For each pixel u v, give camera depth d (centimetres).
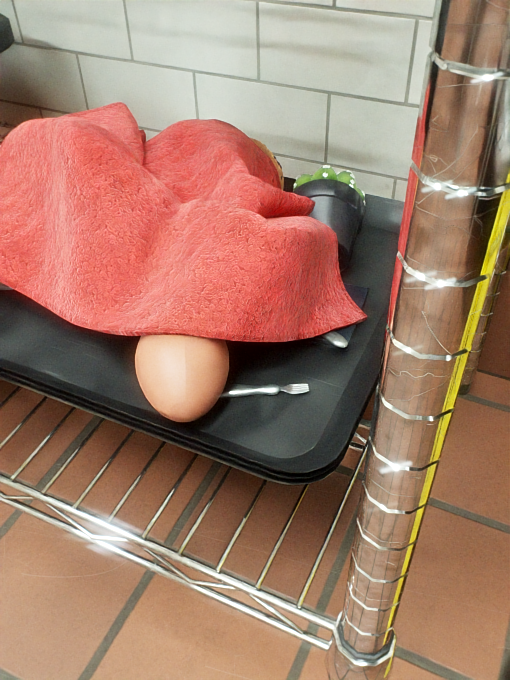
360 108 62.1
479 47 12.3
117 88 73.0
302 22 59.4
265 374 44.2
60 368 45.1
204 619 55.5
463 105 13.1
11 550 60.7
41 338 47.5
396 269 17.2
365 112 62.2
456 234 15.0
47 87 77.4
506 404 72.3
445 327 16.9
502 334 71.4
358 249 54.7
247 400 42.5
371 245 55.1
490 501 63.3
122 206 41.1
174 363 37.7
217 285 38.9
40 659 53.4
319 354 45.5
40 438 70.4
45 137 45.4
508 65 12.4
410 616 55.2
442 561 58.8
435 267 15.7
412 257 16.1
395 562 25.2
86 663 53.0
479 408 72.0
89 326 40.7
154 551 36.8
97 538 39.8
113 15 67.4
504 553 59.2
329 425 40.7
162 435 40.2
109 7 67.0
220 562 35.6
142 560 39.1
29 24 72.7
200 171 49.0
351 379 43.6
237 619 55.4
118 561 59.6
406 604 56.0
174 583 57.9
